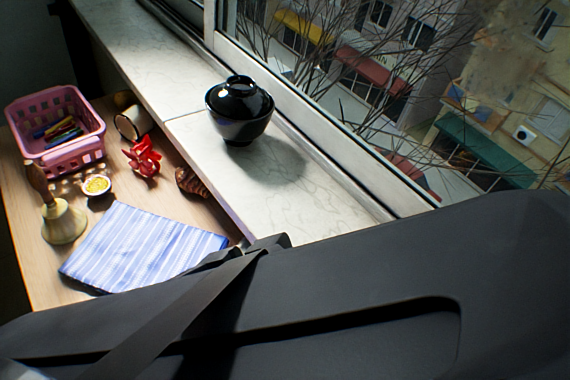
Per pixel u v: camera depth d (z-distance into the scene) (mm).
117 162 670
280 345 52
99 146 636
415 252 59
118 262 515
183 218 606
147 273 513
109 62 1166
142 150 620
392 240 68
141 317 78
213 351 57
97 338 75
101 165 657
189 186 620
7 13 990
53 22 1124
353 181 511
